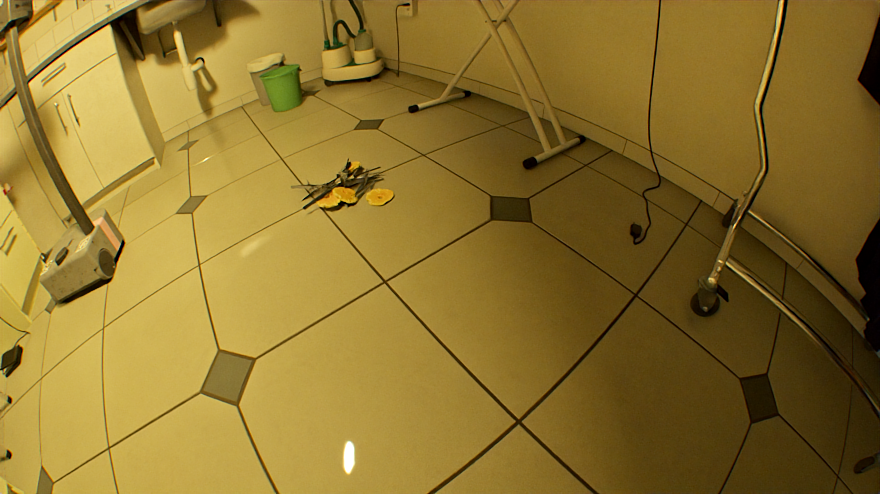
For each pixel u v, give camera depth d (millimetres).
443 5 1387
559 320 633
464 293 690
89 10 662
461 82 1608
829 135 430
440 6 1406
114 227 790
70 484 266
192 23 1236
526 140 1181
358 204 918
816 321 538
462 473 440
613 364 557
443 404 524
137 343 577
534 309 655
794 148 558
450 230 828
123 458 373
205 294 695
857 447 237
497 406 518
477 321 640
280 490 405
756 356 515
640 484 393
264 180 1051
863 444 228
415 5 1508
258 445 456
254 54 1640
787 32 398
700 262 727
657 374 530
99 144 928
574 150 1133
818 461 286
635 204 902
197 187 1069
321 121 1397
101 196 1080
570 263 740
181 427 455
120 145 1024
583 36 974
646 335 593
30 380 403
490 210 883
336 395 534
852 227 443
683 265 722
